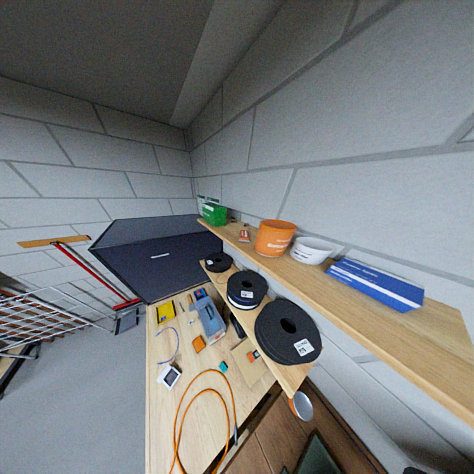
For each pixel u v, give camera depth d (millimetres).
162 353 631
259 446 397
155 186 908
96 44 330
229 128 472
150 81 440
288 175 337
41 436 733
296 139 293
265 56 292
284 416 453
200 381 548
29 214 678
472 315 177
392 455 342
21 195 628
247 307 528
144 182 860
